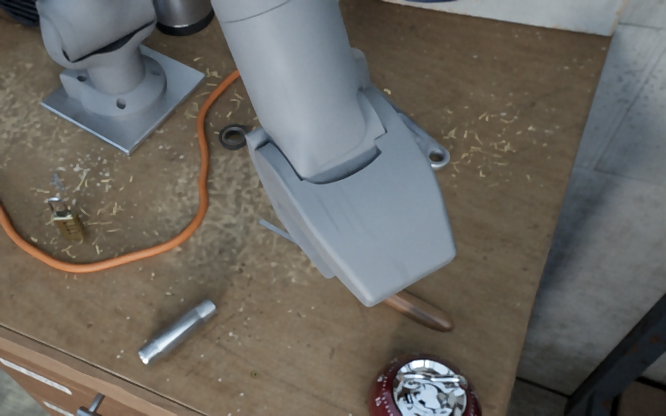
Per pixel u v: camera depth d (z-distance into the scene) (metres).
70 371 0.588
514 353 0.544
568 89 0.701
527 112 0.690
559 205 0.621
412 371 0.463
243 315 0.591
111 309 0.610
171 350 0.566
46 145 0.742
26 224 0.680
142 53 0.800
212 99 0.746
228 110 0.743
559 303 1.176
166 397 0.556
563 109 0.687
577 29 0.743
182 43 0.818
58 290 0.629
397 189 0.365
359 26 0.798
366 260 0.363
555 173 0.642
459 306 0.573
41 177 0.715
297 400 0.540
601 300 1.121
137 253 0.632
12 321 0.614
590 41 0.736
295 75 0.343
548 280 1.138
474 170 0.655
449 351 0.551
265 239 0.636
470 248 0.605
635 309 1.103
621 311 1.122
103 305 0.613
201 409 0.545
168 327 0.568
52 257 0.642
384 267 0.364
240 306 0.596
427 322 0.549
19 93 0.796
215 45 0.809
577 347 1.260
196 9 0.801
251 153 0.417
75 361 0.583
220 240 0.641
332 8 0.340
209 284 0.614
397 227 0.364
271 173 0.385
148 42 0.826
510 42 0.751
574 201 0.969
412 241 0.365
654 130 0.826
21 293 0.631
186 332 0.567
